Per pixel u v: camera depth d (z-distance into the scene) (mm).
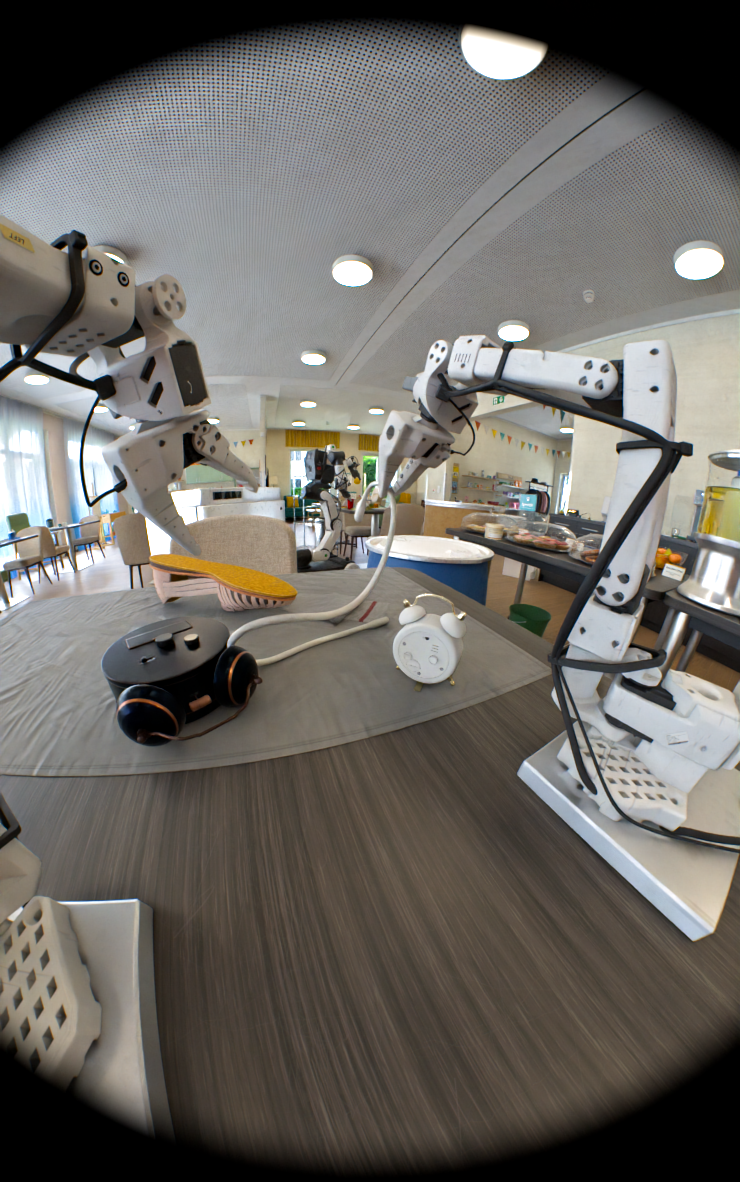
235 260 1464
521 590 1918
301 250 1466
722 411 1255
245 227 1117
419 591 504
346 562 2970
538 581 3343
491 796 145
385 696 238
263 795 143
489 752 179
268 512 1715
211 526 863
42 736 137
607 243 875
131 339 92
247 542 907
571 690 159
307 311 2441
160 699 152
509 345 134
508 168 571
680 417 1648
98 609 371
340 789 153
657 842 82
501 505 7022
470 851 114
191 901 79
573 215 764
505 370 145
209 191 717
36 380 2091
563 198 662
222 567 397
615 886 78
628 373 88
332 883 99
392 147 551
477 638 341
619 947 51
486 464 6609
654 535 123
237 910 81
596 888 81
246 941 69
